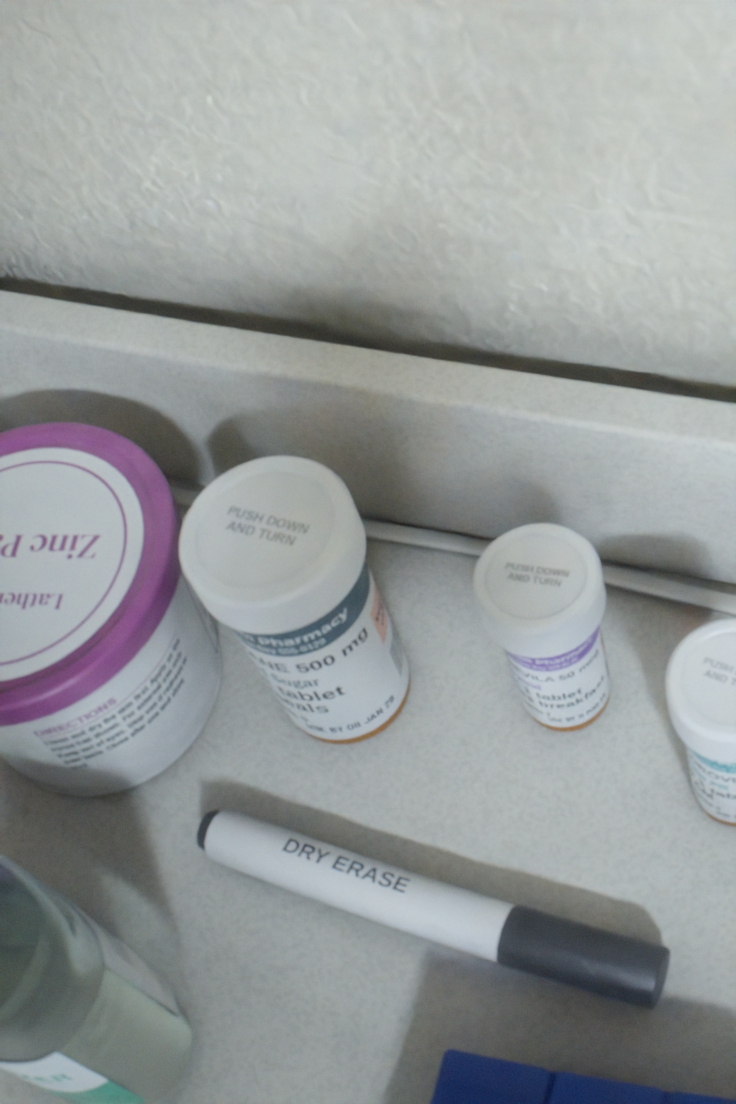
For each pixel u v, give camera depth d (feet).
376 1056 1.003
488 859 1.128
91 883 1.109
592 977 1.008
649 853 1.128
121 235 1.326
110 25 1.110
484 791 1.175
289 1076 0.989
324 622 1.061
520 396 1.201
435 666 1.267
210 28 1.088
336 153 1.166
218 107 1.156
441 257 1.236
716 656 1.027
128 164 1.241
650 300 1.214
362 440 1.279
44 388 1.362
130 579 1.073
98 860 1.125
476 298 1.268
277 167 1.197
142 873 1.118
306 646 1.070
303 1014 1.028
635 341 1.261
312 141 1.161
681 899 1.097
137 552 1.093
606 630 1.289
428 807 1.165
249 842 1.092
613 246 1.174
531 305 1.257
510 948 1.026
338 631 1.082
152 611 1.056
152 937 1.074
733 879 1.108
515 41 1.029
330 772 1.191
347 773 1.190
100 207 1.300
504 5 1.006
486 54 1.045
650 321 1.235
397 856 1.132
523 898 1.102
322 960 1.063
